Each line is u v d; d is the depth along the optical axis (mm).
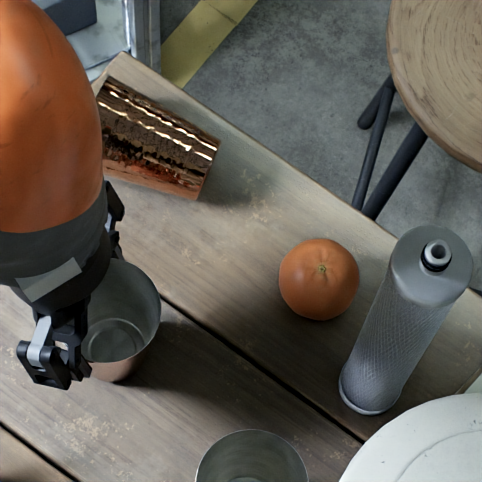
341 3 2151
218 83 2111
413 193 2072
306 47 2130
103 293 1071
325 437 1094
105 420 1094
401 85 1440
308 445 1092
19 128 686
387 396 1055
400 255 830
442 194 2073
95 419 1094
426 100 1432
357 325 1117
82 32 1963
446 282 826
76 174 734
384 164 2083
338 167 2080
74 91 700
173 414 1097
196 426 1094
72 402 1097
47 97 686
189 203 1140
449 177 2080
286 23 2139
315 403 1102
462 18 1457
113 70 1169
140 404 1098
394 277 828
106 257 906
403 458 851
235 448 1020
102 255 897
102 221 836
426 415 865
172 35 2130
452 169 2084
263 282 1125
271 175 1148
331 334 1115
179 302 1120
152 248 1130
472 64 1444
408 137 1544
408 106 1442
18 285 840
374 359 969
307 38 2134
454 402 869
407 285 825
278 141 2089
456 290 825
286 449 997
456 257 830
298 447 1092
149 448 1089
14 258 771
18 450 1087
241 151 1153
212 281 1124
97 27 1965
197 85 2109
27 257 784
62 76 694
